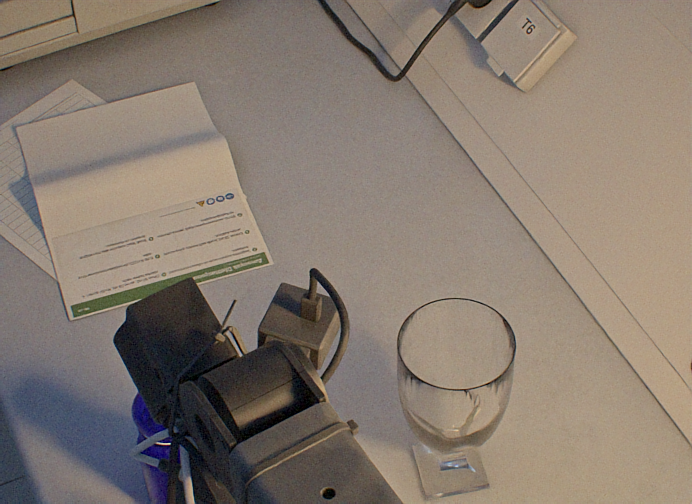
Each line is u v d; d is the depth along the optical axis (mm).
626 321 1279
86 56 1599
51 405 1245
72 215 1397
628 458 1195
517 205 1401
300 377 692
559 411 1233
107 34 1616
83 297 1331
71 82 1563
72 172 1434
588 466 1191
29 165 1462
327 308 847
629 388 1249
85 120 1511
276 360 698
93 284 1343
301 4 1659
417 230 1392
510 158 1423
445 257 1366
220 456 690
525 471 1189
